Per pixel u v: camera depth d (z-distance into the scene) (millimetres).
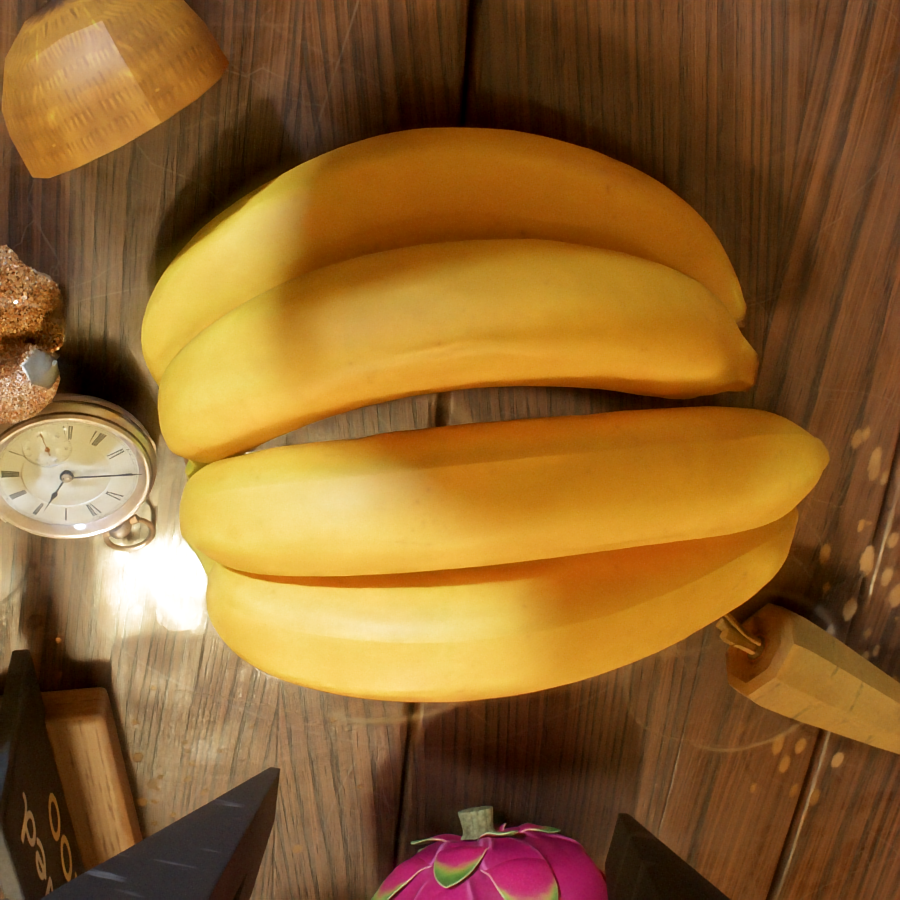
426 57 367
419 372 329
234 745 469
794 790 494
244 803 199
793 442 354
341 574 339
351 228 349
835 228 394
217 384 342
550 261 331
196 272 361
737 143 381
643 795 491
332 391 333
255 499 339
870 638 464
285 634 352
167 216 383
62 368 403
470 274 326
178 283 365
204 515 350
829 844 510
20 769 396
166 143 374
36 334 378
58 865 427
